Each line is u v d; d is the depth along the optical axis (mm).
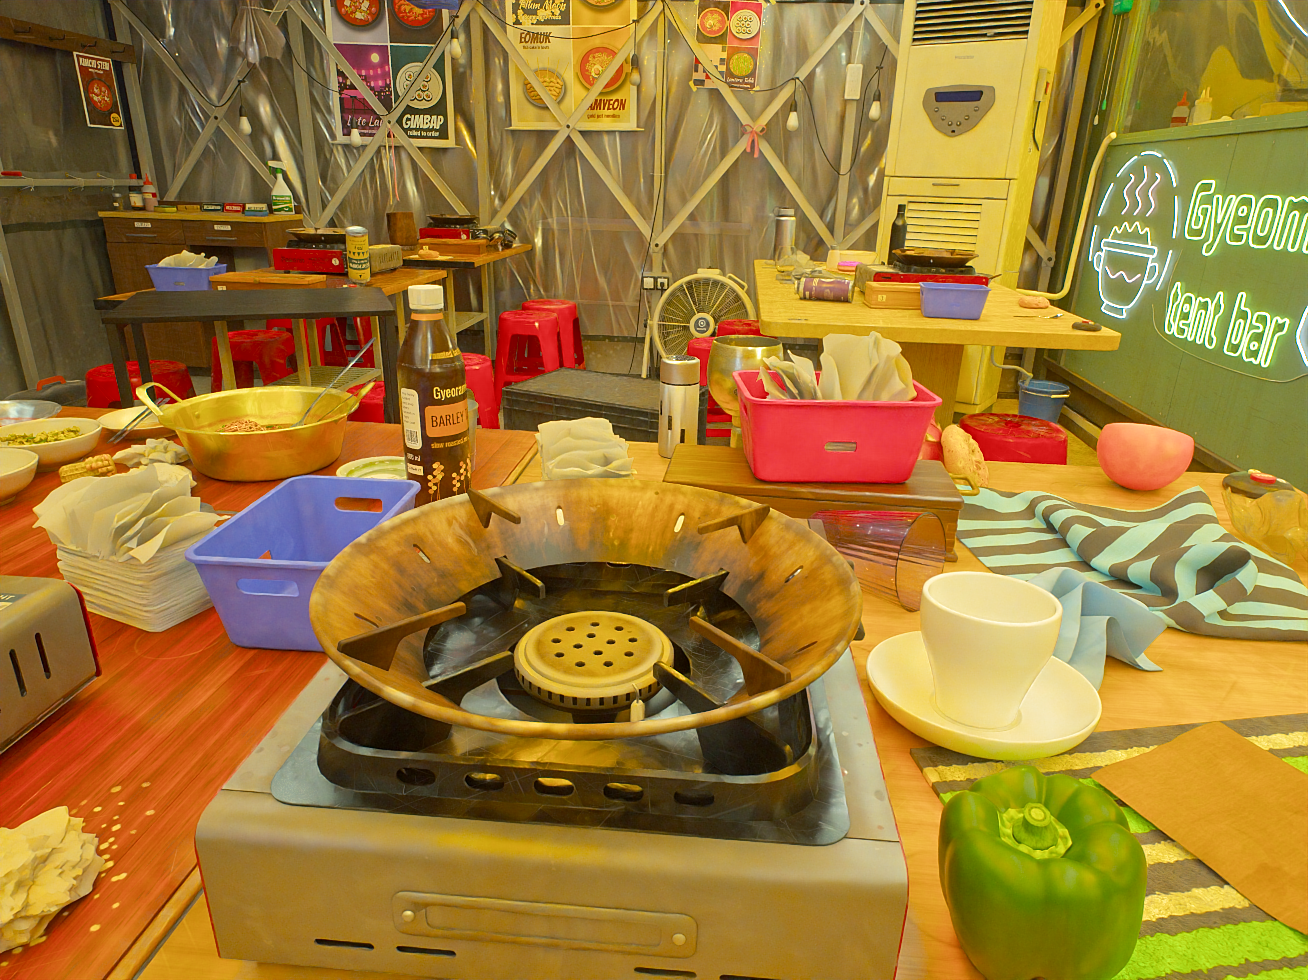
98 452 1079
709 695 377
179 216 4225
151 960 371
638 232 5912
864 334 2191
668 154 5711
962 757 511
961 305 2296
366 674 330
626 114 4336
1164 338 3232
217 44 5733
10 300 3808
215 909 344
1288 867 429
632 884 322
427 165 4464
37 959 391
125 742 540
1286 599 715
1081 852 343
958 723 533
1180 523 827
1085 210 3916
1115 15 3718
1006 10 3653
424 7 3742
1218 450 2839
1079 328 2183
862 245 5046
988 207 3732
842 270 3229
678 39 5456
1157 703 578
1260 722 554
